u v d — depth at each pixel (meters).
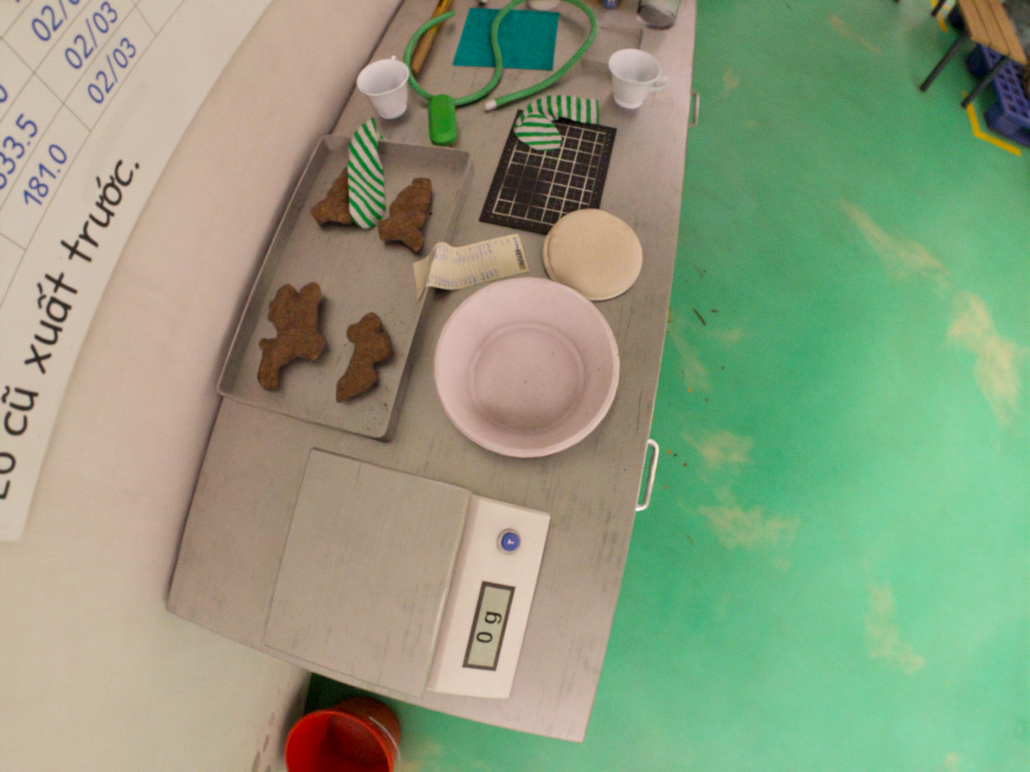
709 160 1.848
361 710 1.197
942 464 1.505
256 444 0.703
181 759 0.695
